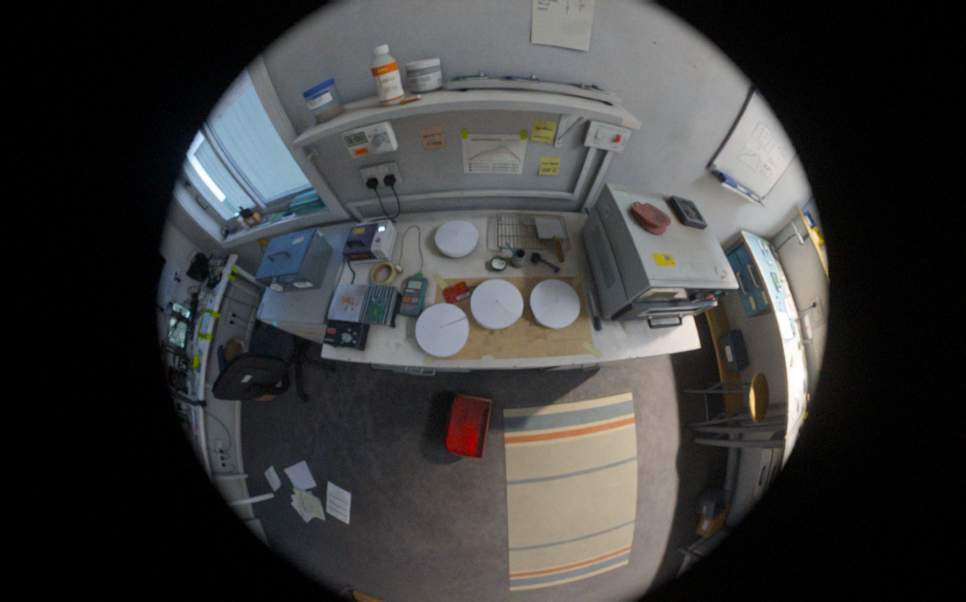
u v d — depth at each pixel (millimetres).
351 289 599
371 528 800
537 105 307
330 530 721
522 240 754
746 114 220
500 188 743
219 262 826
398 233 773
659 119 414
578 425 1143
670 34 149
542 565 707
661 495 860
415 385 1252
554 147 577
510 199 793
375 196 737
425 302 652
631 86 348
